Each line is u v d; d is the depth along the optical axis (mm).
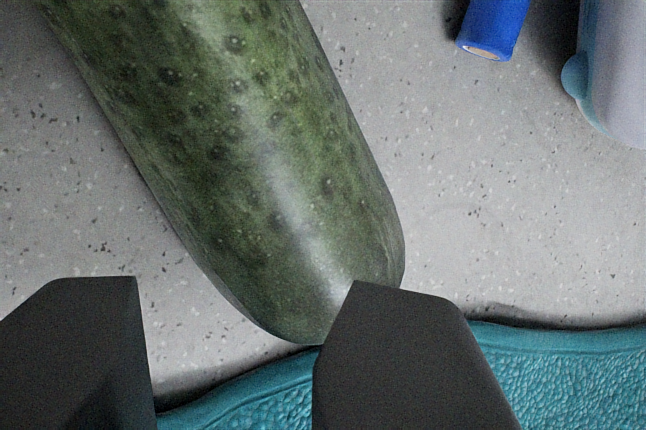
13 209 240
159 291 265
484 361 133
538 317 341
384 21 284
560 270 342
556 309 345
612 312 360
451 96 302
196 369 276
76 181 247
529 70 316
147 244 260
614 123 289
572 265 345
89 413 123
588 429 359
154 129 214
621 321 364
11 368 127
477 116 309
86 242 252
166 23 200
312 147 221
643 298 367
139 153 223
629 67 283
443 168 306
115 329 135
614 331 356
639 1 279
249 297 236
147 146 219
